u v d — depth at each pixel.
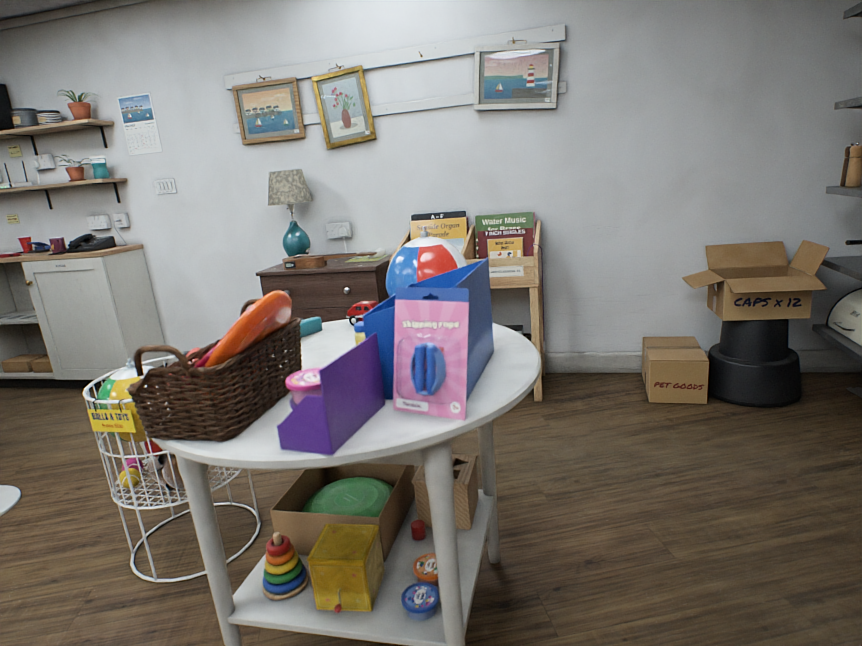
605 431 2.440
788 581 1.514
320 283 2.932
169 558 1.852
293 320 1.201
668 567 1.606
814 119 2.560
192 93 3.224
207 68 3.160
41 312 3.502
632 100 2.710
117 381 1.637
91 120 3.231
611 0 2.612
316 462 0.885
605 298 3.010
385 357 1.053
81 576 1.803
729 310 2.506
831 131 2.558
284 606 1.265
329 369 0.864
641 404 2.672
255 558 1.812
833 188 2.385
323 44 2.974
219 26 3.076
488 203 3.011
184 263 3.562
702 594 1.497
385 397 1.079
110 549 1.930
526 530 1.827
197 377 0.955
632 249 2.906
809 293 2.420
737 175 2.697
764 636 1.352
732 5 2.510
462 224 2.968
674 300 2.930
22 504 2.281
